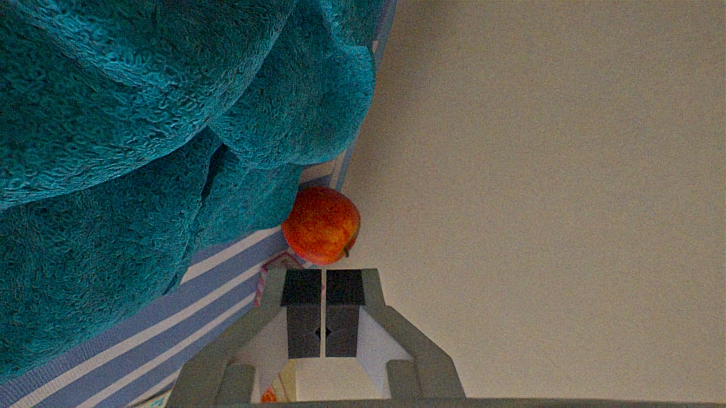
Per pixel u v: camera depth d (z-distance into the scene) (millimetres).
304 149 194
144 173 162
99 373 265
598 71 239
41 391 233
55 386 240
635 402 63
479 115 296
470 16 270
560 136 267
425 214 372
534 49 255
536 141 278
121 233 164
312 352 97
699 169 232
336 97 205
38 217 138
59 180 111
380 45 279
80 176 114
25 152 103
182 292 278
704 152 227
